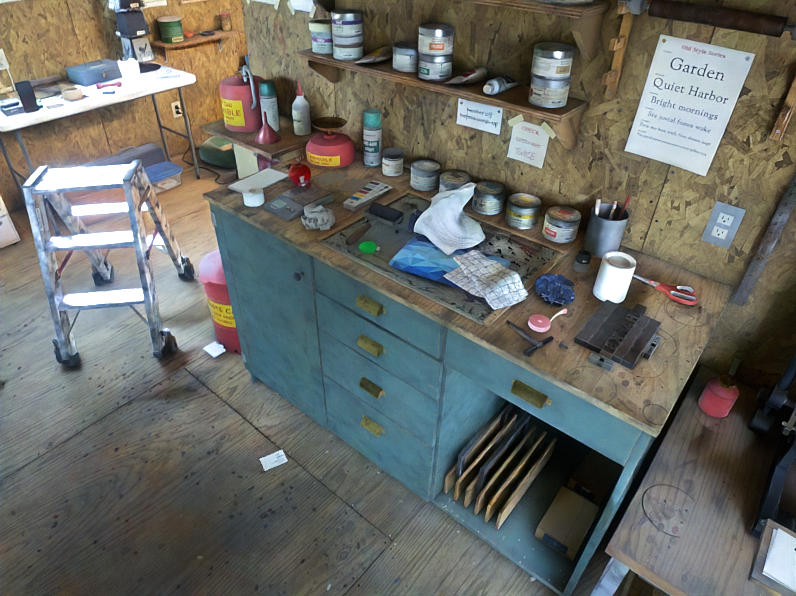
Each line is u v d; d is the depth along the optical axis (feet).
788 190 3.863
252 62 7.286
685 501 3.850
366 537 5.694
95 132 12.051
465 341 4.074
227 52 13.811
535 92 4.392
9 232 10.031
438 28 4.778
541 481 5.875
